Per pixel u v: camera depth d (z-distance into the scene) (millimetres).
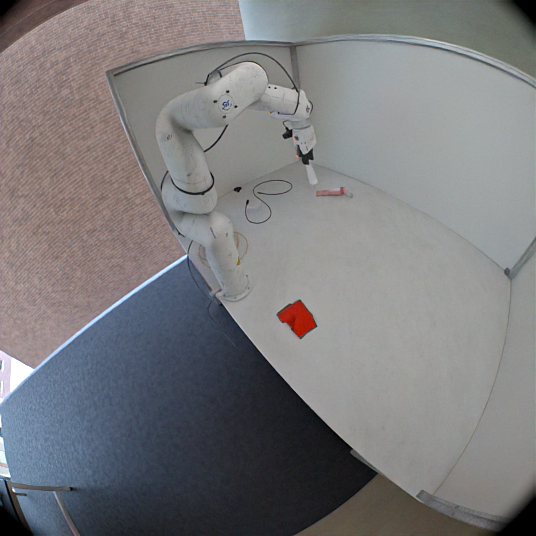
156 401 1152
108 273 3968
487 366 330
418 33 341
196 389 1216
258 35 996
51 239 2602
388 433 331
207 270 788
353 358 494
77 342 1509
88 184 2736
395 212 875
